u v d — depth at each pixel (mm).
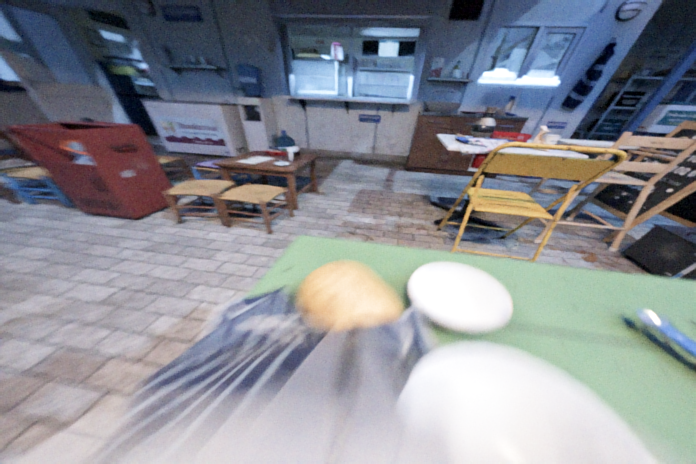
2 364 759
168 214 1751
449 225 1802
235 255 1337
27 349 806
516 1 2312
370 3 2374
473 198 1128
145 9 2770
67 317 926
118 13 4147
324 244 352
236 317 216
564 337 225
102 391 704
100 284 1090
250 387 128
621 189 1736
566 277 308
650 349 218
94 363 775
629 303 270
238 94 3314
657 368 202
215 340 196
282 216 1809
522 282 295
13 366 755
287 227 1657
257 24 2755
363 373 75
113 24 4097
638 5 2151
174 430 126
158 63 3208
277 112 3395
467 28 2495
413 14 2417
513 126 2619
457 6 2360
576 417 134
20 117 3386
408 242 1551
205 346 192
